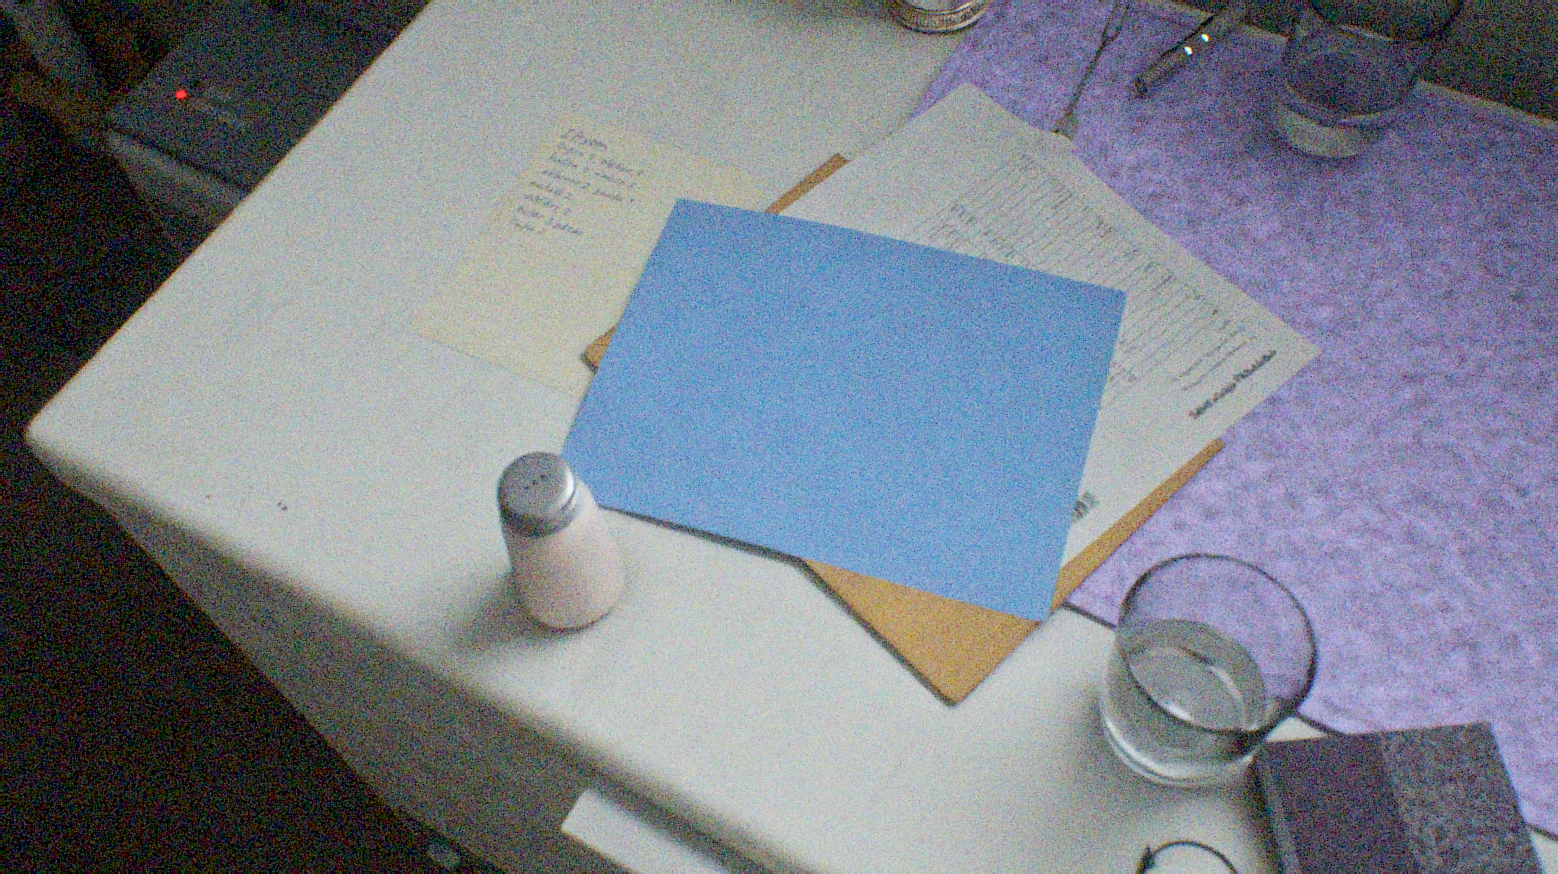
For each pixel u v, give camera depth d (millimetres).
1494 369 786
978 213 856
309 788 1582
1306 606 721
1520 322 801
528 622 740
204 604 979
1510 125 872
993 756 692
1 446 1831
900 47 939
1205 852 665
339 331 842
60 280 1964
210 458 801
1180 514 750
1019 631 717
